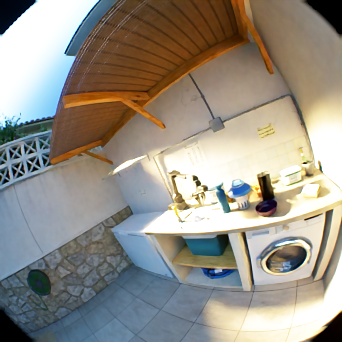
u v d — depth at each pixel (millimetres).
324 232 462
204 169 1459
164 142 1628
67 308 862
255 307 613
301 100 616
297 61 358
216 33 692
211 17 473
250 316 545
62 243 1351
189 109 1331
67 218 1581
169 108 1446
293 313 294
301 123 762
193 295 1089
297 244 545
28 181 1216
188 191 1649
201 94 1181
